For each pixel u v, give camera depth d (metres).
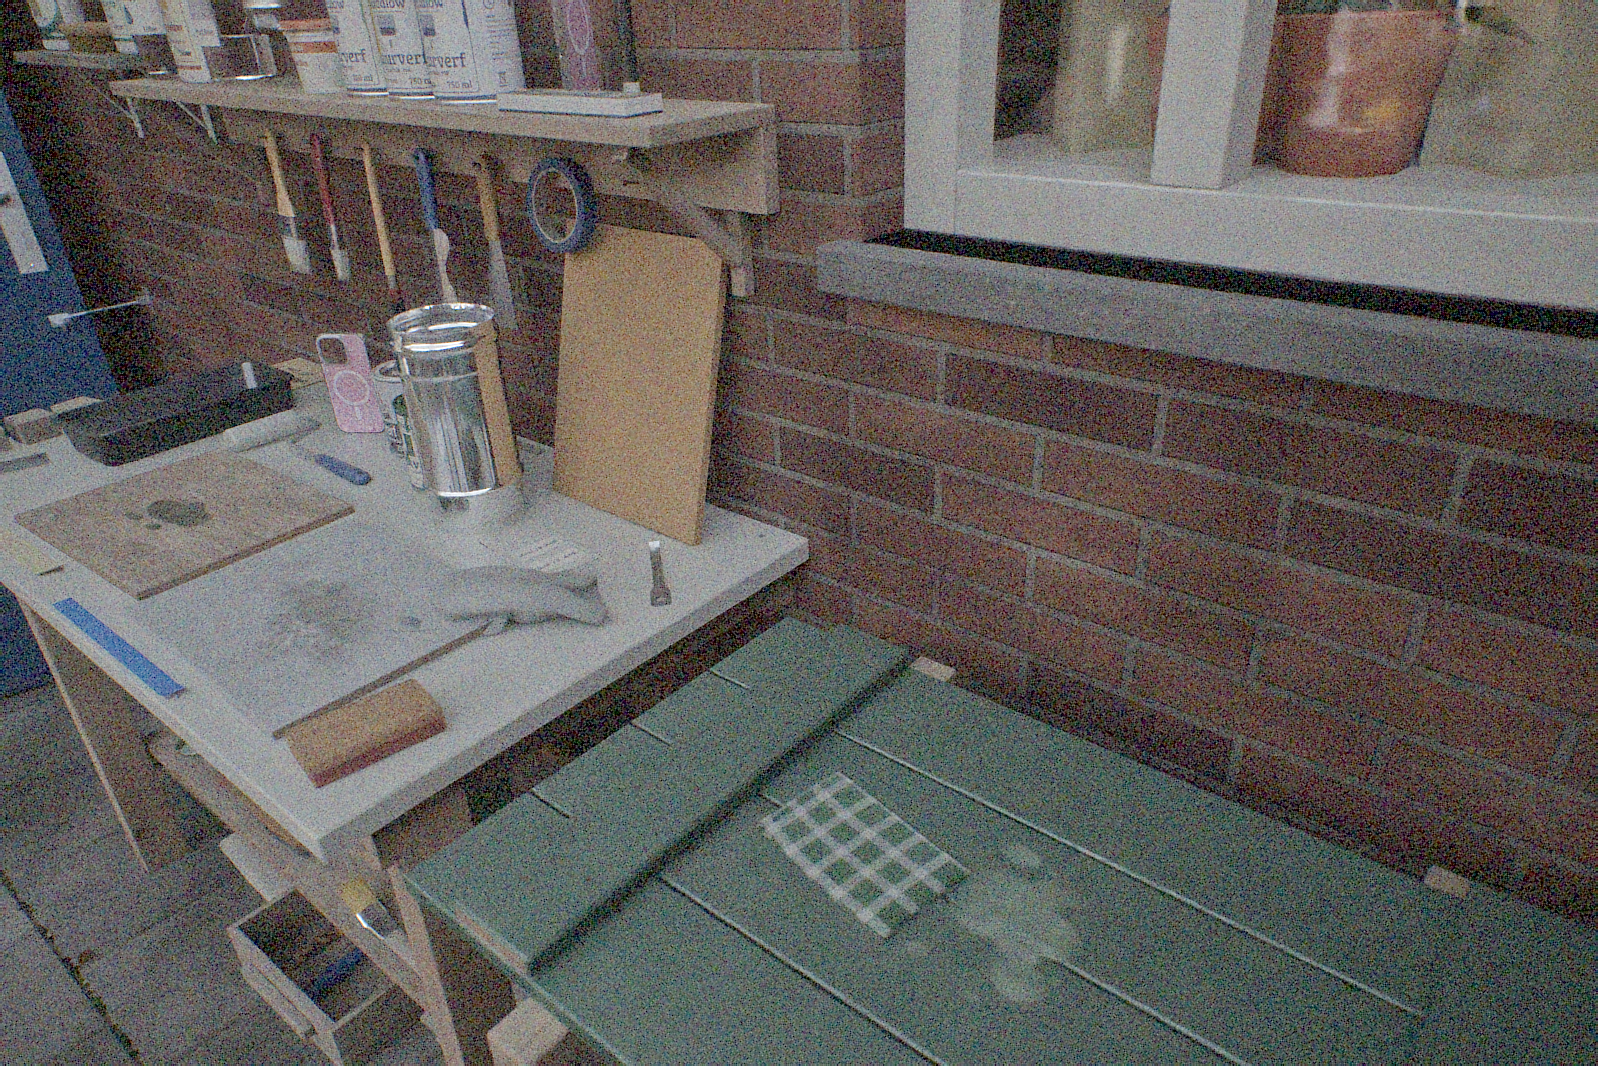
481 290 1.469
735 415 1.232
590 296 1.266
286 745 0.930
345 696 0.973
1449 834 0.873
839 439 1.139
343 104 1.197
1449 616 0.804
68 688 1.713
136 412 1.598
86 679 1.729
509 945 0.752
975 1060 0.681
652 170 0.978
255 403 1.624
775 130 1.028
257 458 1.509
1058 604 1.036
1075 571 1.008
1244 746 0.964
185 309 2.186
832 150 0.999
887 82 0.983
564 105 0.994
